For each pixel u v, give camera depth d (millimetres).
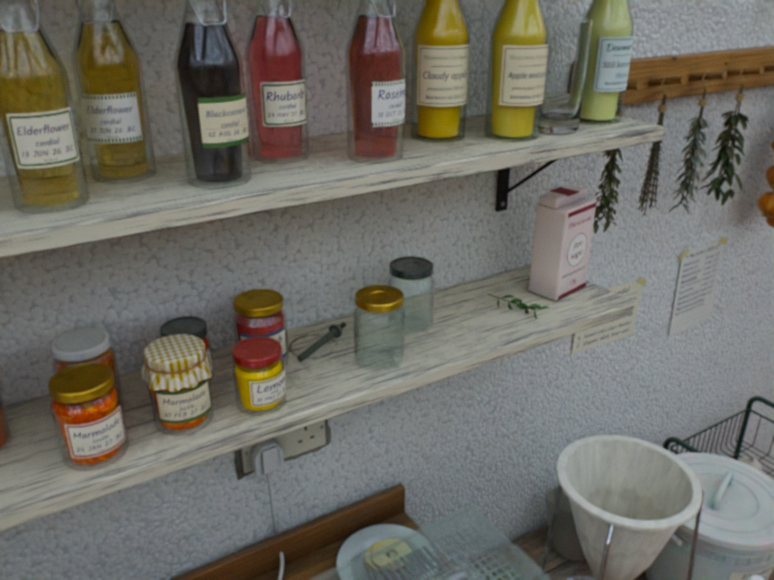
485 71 1098
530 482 1571
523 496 1576
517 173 1211
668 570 1391
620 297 1175
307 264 1054
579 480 1202
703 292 1656
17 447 810
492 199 1203
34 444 815
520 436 1489
